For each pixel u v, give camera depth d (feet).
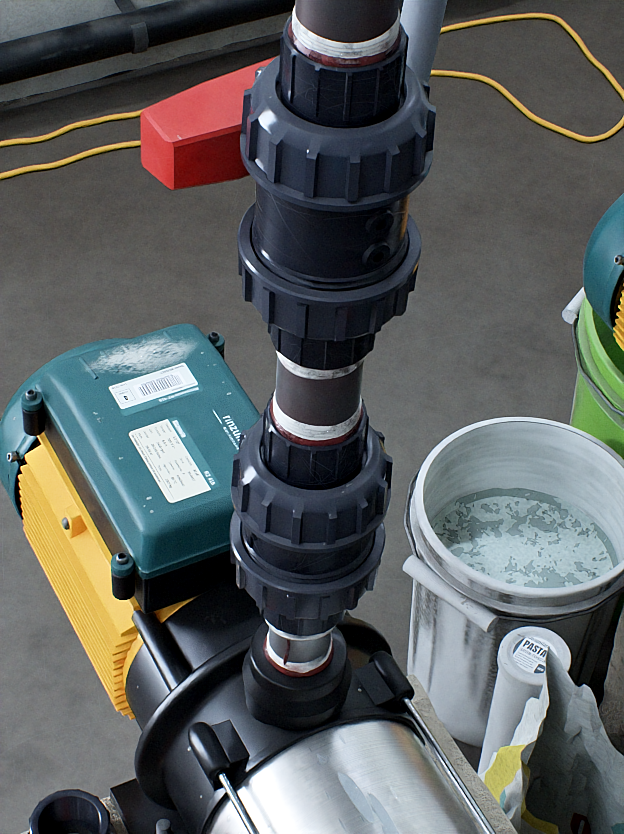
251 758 3.543
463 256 6.985
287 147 2.512
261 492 3.057
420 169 2.576
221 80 2.775
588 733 4.554
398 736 3.618
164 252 6.922
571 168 7.375
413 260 2.737
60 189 7.142
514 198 7.231
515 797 4.609
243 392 3.874
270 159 2.534
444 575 4.981
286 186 2.557
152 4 7.494
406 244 2.751
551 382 6.548
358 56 2.443
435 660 5.315
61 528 4.024
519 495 5.483
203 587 3.775
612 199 7.255
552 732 4.699
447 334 6.691
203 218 7.064
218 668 3.619
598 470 5.282
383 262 2.676
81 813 3.974
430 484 5.228
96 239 6.954
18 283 6.770
